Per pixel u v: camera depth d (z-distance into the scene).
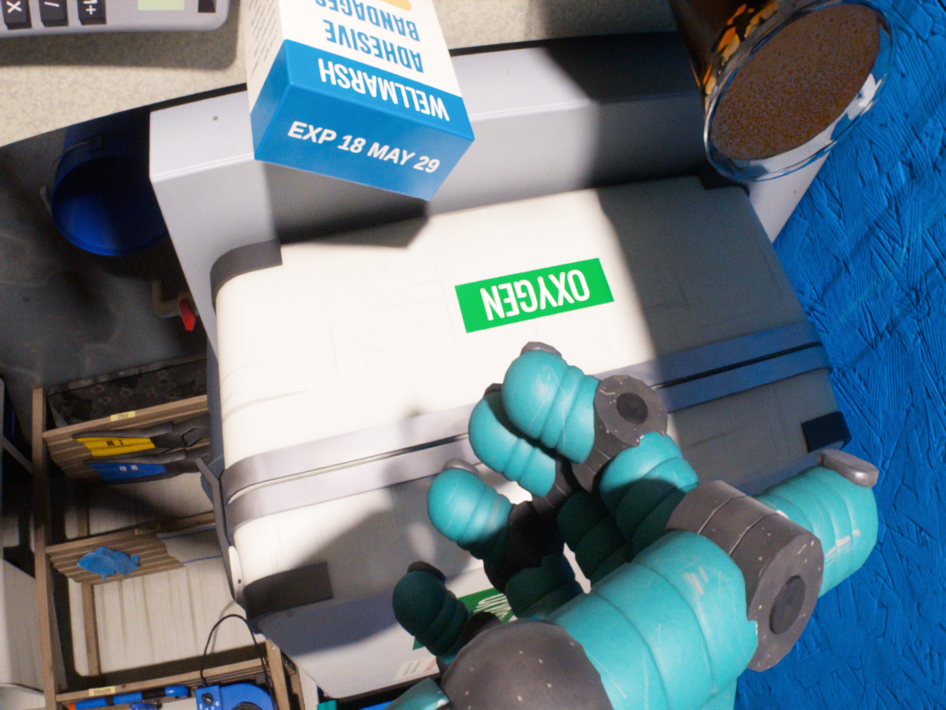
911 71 0.363
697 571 0.078
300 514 0.314
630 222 0.399
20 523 2.357
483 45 0.368
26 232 1.579
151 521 2.426
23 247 1.616
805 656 0.568
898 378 0.425
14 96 0.287
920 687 0.418
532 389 0.122
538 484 0.139
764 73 0.257
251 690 1.955
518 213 0.394
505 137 0.364
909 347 0.410
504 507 0.148
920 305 0.395
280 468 0.319
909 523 0.426
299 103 0.225
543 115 0.357
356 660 0.480
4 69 0.273
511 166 0.385
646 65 0.376
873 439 0.458
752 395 0.359
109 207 1.405
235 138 0.329
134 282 1.875
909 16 0.353
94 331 1.993
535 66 0.365
